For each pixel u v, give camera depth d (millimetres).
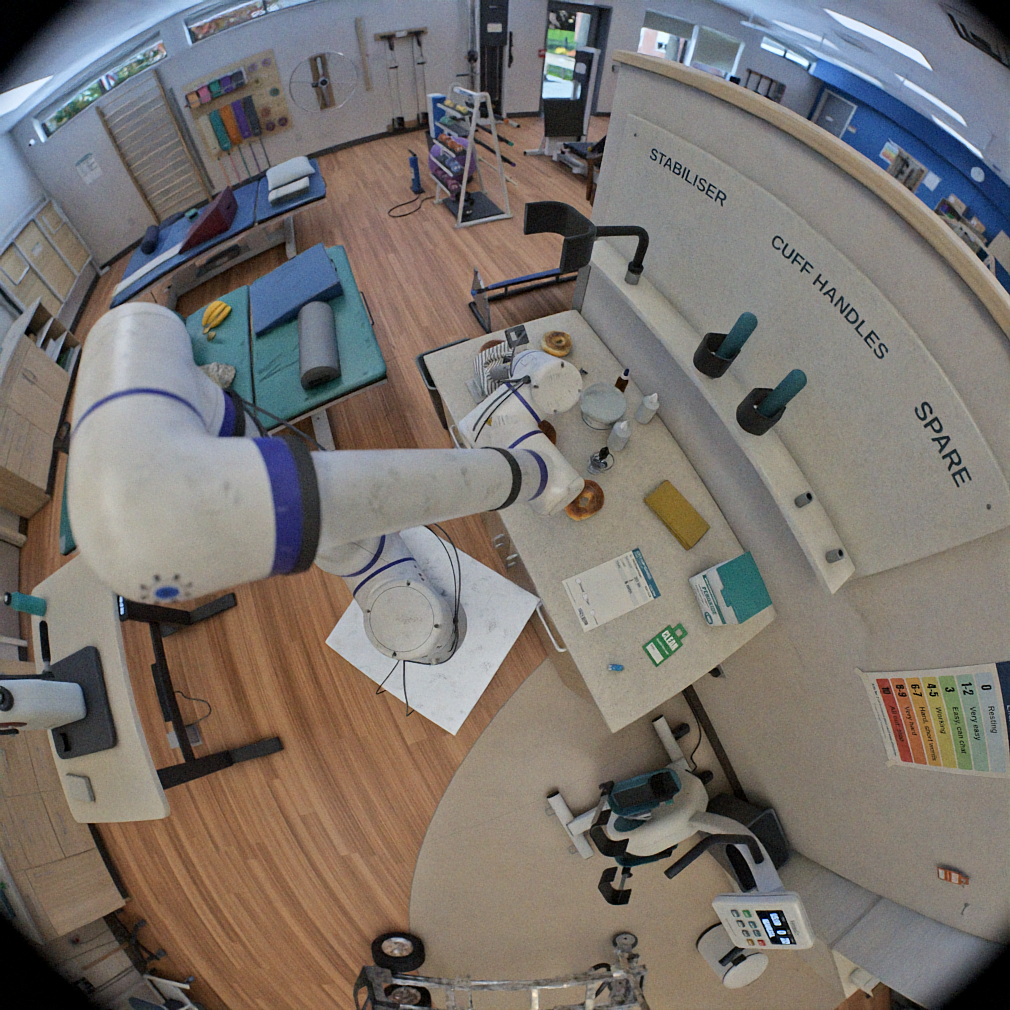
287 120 2888
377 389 2079
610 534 881
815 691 734
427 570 983
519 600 966
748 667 1016
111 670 668
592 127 4276
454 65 3179
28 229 1226
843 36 1269
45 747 812
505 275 2505
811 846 799
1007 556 248
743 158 413
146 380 180
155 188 2590
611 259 804
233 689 1417
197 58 1465
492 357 974
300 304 1527
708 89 359
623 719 723
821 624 679
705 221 550
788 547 727
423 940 985
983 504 273
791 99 4465
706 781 1309
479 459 463
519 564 1129
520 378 643
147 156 2106
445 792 1337
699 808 975
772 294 509
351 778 1325
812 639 717
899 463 403
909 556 419
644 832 941
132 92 1266
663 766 1405
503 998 822
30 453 1444
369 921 1006
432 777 1361
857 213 307
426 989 799
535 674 1563
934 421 325
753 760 1119
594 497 885
